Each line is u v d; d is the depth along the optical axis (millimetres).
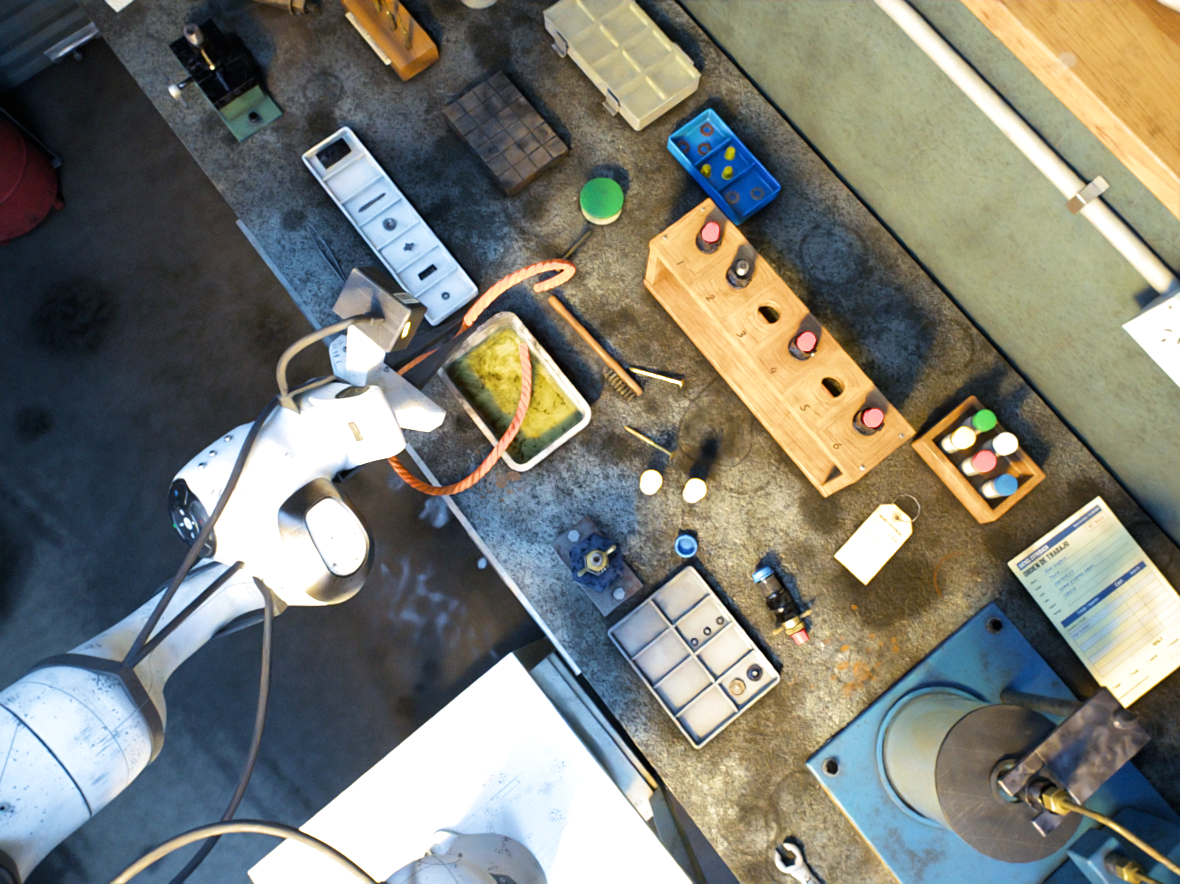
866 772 1002
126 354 2058
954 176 996
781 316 994
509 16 1225
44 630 1924
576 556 1004
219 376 2047
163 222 2130
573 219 1160
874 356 1120
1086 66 534
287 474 746
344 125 1189
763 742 1020
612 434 1098
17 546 1963
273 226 1158
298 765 1865
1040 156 843
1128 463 1064
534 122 1166
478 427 1100
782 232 1156
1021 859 823
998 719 850
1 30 2082
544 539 1070
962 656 1029
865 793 997
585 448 1094
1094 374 1012
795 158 1179
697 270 1006
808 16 1030
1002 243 1000
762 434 1098
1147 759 1016
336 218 1160
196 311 2081
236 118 1183
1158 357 841
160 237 2121
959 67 861
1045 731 848
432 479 1175
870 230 1157
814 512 1077
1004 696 1008
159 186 2150
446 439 1097
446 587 1944
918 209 1091
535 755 1007
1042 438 1097
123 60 1210
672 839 1299
